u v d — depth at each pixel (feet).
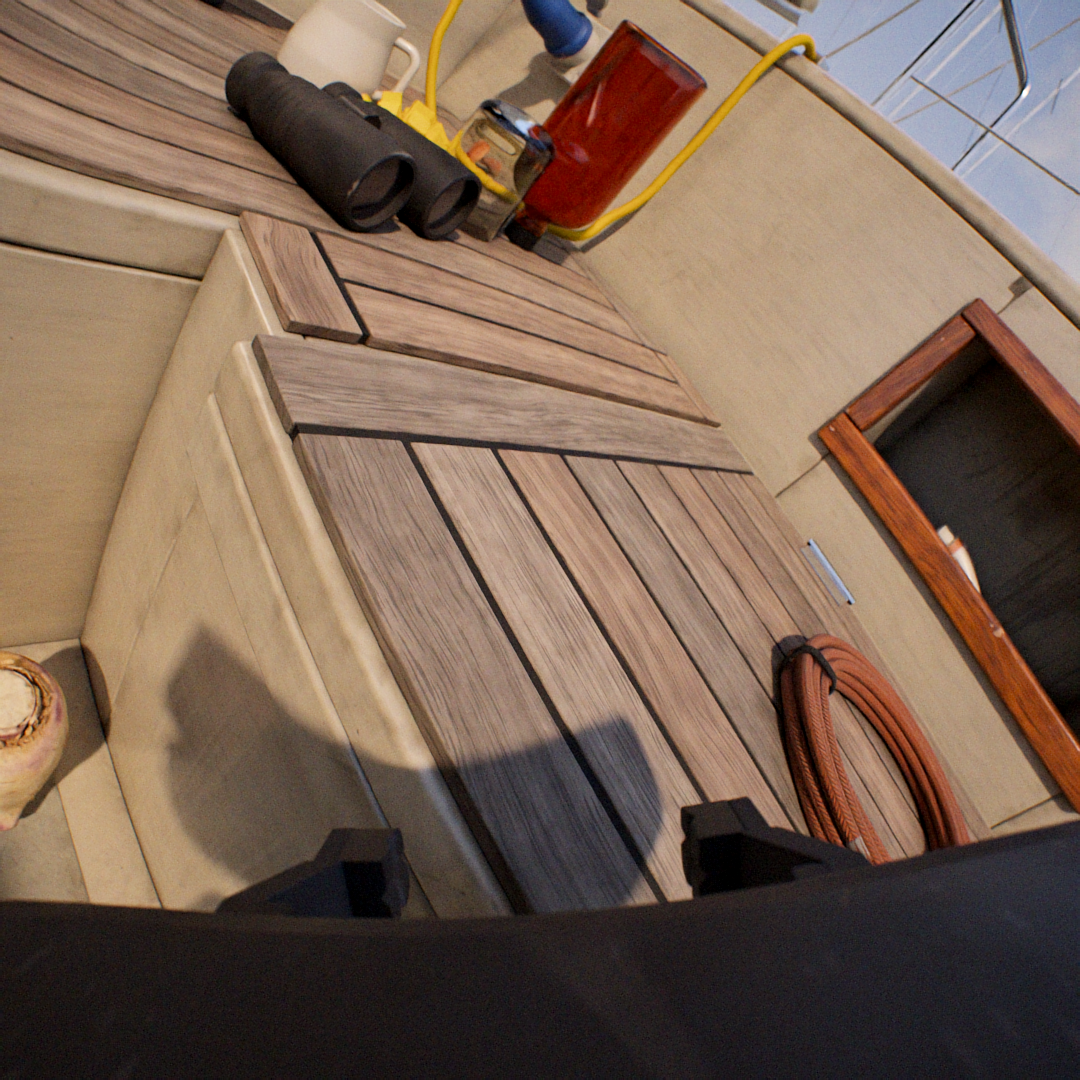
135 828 1.434
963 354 1.781
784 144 1.958
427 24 2.569
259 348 0.768
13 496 1.106
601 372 1.541
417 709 0.601
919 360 1.718
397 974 0.224
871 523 1.836
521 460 1.007
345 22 1.498
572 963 0.226
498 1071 0.174
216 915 0.266
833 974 0.197
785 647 1.251
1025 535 2.072
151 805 1.309
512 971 0.224
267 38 1.708
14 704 1.023
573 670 0.773
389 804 0.608
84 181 0.754
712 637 1.062
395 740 0.596
